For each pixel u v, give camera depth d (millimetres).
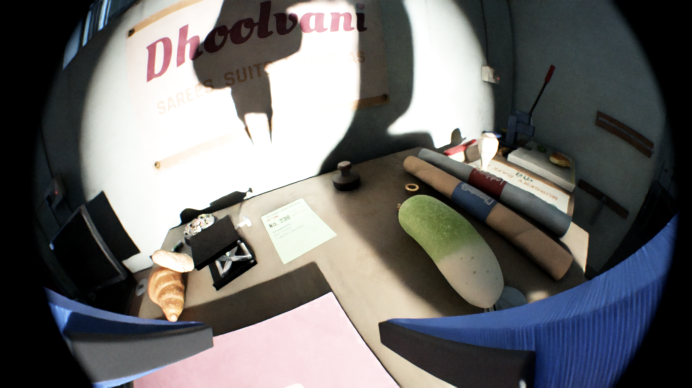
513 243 225
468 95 714
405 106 585
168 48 181
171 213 363
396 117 590
